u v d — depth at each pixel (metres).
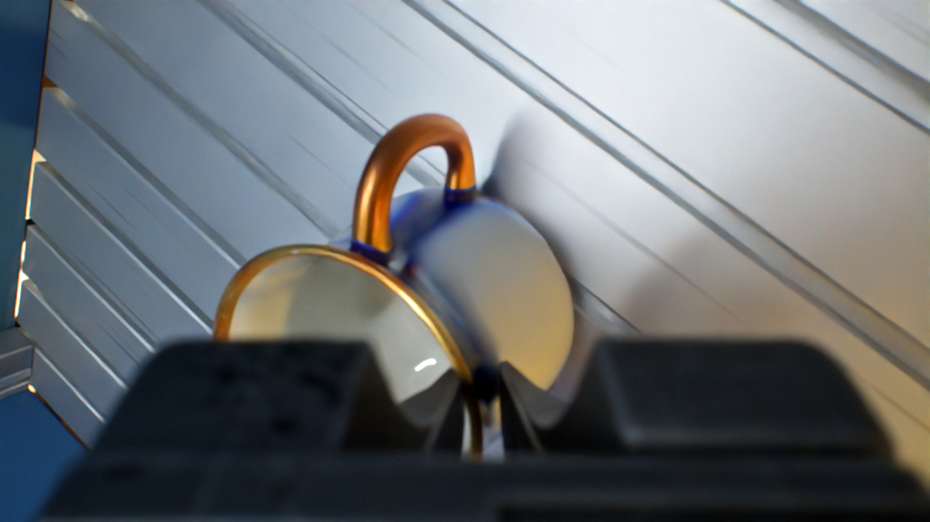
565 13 0.187
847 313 0.187
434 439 0.079
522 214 0.217
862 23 0.153
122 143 0.315
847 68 0.167
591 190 0.201
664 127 0.184
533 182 0.211
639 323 0.208
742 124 0.174
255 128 0.266
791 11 0.167
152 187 0.316
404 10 0.213
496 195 0.219
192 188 0.300
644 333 0.209
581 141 0.198
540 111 0.201
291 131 0.256
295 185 0.265
